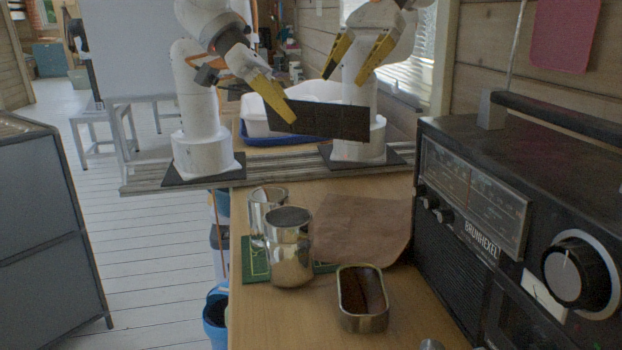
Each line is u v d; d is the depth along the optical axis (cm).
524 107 40.3
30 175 140.0
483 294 42.0
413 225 58.4
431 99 94.8
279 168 96.5
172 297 195.0
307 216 57.3
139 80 288.5
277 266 54.6
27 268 145.3
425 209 53.7
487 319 41.8
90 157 355.8
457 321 48.0
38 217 144.7
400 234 68.2
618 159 37.1
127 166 310.7
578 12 54.8
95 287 167.2
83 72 741.8
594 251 27.3
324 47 218.3
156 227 259.4
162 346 166.8
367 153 93.0
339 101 112.6
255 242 62.4
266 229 53.4
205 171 88.2
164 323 179.1
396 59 90.8
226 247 164.1
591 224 27.3
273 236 52.8
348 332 48.3
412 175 92.1
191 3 61.4
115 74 284.1
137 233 253.1
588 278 26.2
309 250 54.9
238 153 102.0
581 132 33.8
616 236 25.5
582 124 33.6
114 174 348.0
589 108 54.6
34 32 903.6
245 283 57.2
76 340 171.2
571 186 32.1
